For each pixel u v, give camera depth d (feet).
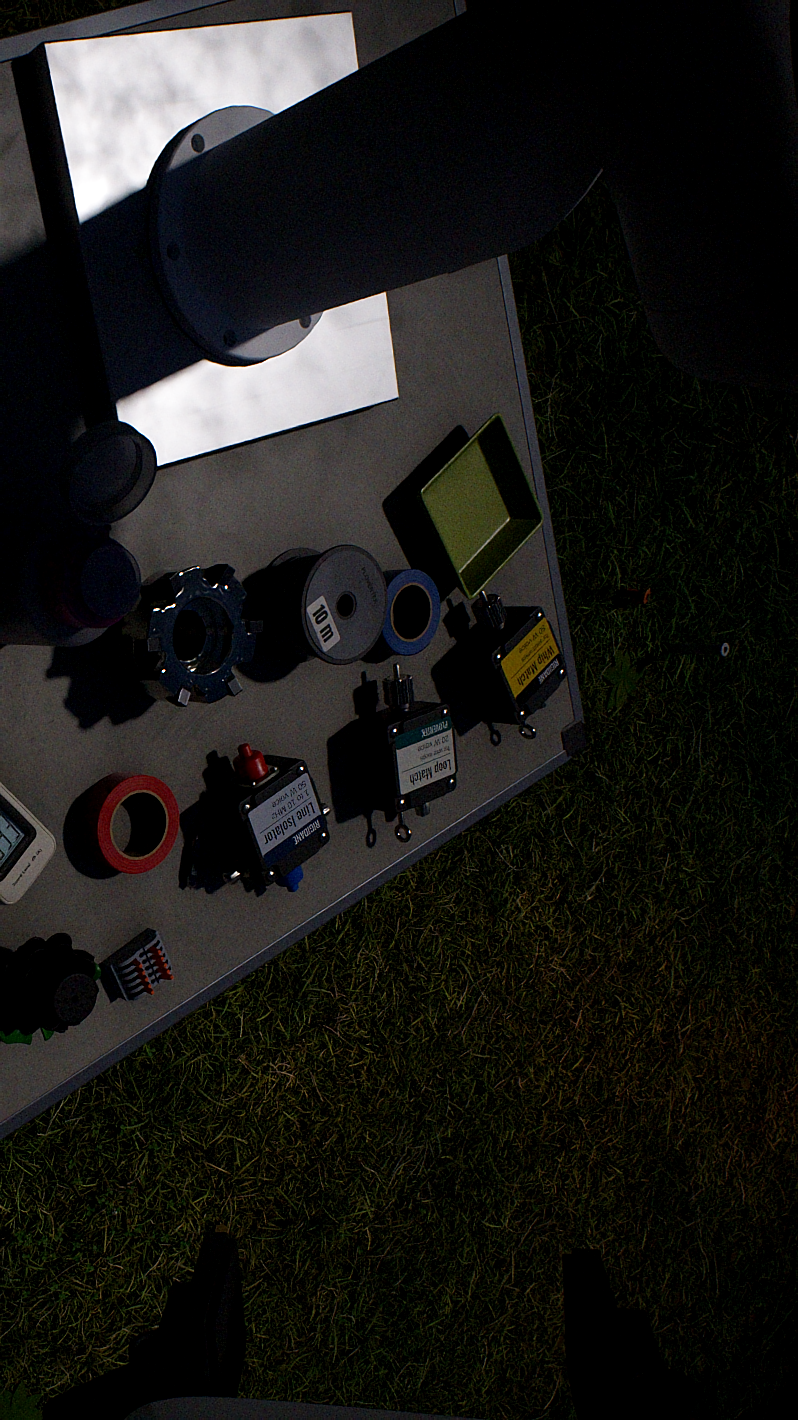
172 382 2.104
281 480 2.324
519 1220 7.100
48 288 2.015
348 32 2.148
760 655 7.228
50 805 2.204
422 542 2.532
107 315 2.019
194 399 2.133
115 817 2.280
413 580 2.454
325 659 2.289
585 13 1.332
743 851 7.491
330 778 2.529
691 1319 8.274
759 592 7.093
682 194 1.371
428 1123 6.498
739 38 1.251
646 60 1.307
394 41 2.263
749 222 1.349
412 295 2.397
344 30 2.143
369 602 2.314
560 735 2.862
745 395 6.653
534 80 1.415
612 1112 7.360
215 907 2.440
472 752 2.725
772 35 1.241
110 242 1.997
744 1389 8.686
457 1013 6.484
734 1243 8.368
